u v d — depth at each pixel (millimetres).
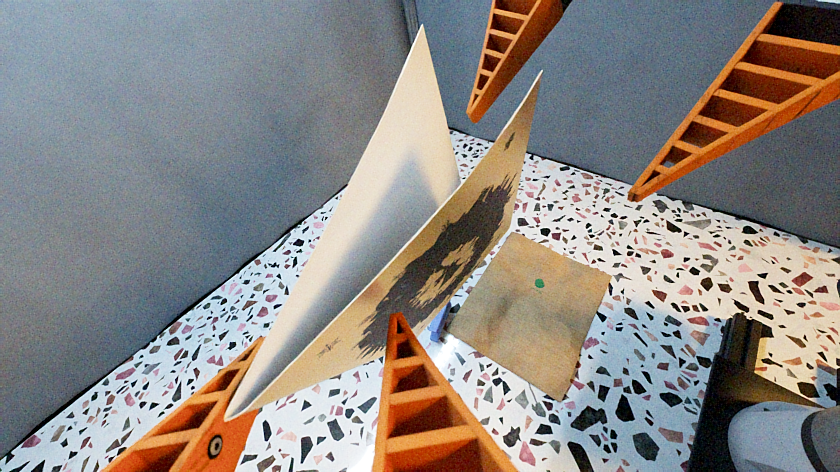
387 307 111
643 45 524
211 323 607
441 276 149
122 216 494
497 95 179
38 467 478
